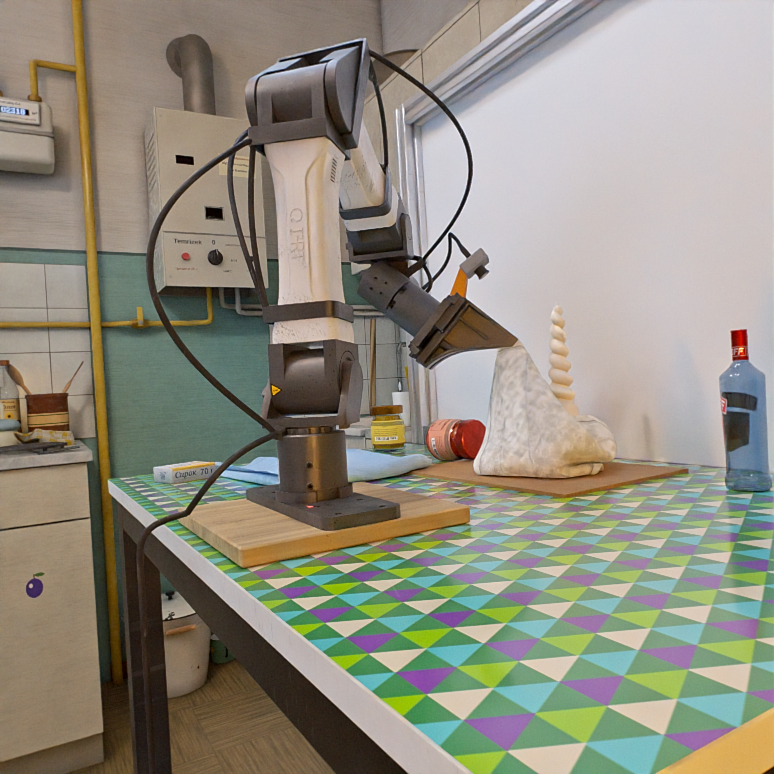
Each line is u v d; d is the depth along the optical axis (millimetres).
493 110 1075
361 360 2737
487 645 295
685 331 790
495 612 335
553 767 201
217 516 563
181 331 2379
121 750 1783
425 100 1174
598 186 894
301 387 571
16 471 1608
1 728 1579
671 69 788
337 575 417
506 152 1052
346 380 570
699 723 220
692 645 282
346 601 366
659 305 820
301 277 575
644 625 307
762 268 706
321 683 301
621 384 878
